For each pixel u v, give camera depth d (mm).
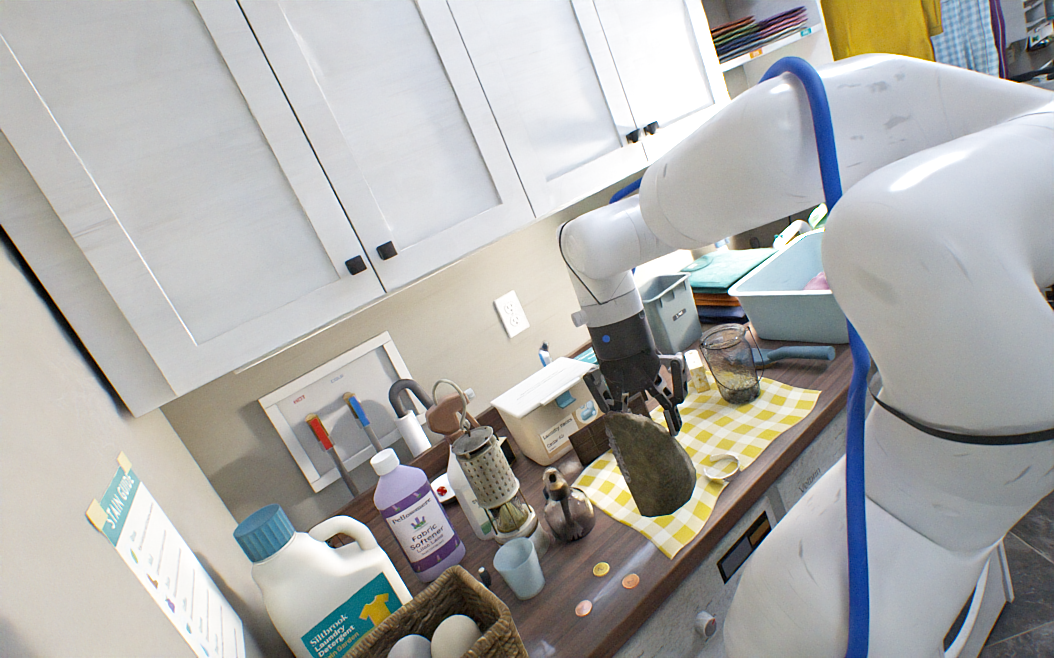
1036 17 2791
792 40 1600
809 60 1753
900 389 254
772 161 308
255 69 845
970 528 279
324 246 906
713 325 1422
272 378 1167
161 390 809
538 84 1127
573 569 813
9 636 304
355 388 1256
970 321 208
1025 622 1409
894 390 262
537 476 1089
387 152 965
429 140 1006
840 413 995
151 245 788
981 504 265
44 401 543
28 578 351
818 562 289
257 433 1154
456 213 1038
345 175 921
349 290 929
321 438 1161
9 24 703
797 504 342
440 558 915
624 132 1242
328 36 908
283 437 1171
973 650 1347
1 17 699
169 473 845
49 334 680
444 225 1025
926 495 280
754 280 1279
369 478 1282
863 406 306
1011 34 2685
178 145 802
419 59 991
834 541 294
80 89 742
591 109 1200
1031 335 203
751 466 865
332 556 797
